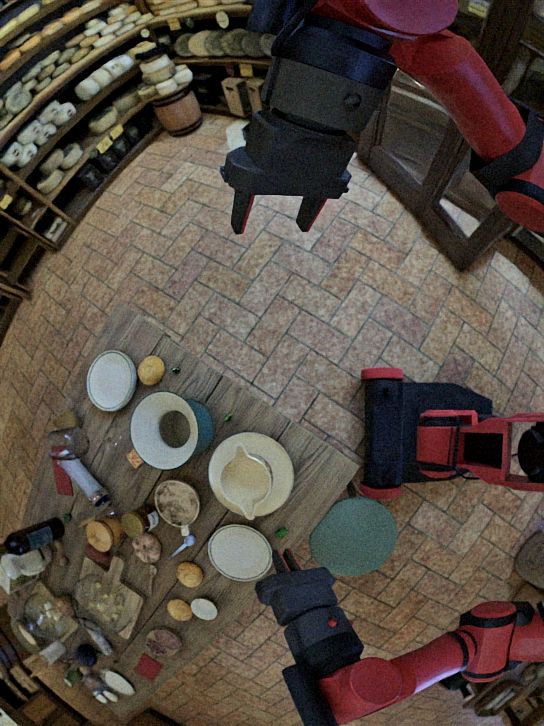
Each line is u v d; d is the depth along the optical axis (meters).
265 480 0.648
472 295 1.348
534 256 1.262
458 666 0.232
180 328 1.524
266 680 1.333
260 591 0.349
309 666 0.238
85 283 1.640
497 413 1.297
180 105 1.325
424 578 1.285
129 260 1.602
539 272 1.291
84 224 1.693
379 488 1.173
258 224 1.513
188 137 1.645
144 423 0.558
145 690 0.664
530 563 1.061
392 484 1.146
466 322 1.348
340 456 0.649
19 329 1.711
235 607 0.652
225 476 0.631
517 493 1.247
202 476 0.683
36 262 1.741
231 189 1.554
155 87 1.117
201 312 1.517
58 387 1.613
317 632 0.272
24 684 1.324
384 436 1.183
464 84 0.099
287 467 0.645
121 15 0.479
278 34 0.080
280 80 0.119
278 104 0.136
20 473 1.632
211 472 0.660
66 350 1.622
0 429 1.686
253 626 1.374
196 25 0.948
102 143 1.346
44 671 1.558
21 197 1.245
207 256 1.537
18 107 0.614
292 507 0.654
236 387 0.686
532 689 0.733
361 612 1.312
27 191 1.169
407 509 1.329
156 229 1.595
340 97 0.121
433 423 0.737
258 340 1.468
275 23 0.075
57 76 0.670
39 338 1.668
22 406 1.656
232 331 1.487
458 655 0.242
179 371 0.701
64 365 1.616
